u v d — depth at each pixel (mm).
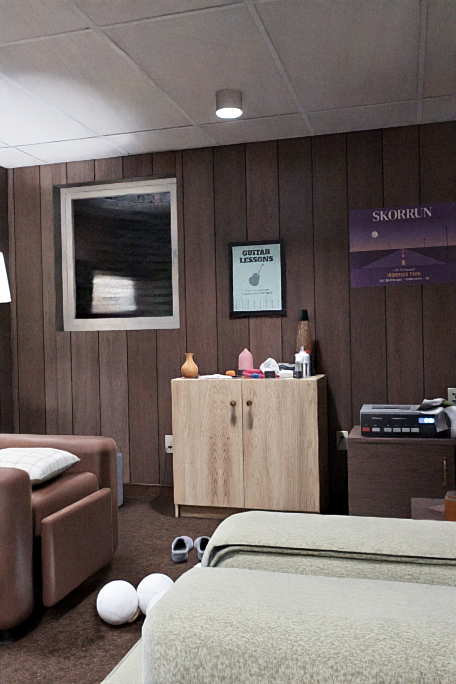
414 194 3711
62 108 3335
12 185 4445
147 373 4185
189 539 3131
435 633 578
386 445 3286
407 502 3261
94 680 1958
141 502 4051
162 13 2375
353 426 3824
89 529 2574
